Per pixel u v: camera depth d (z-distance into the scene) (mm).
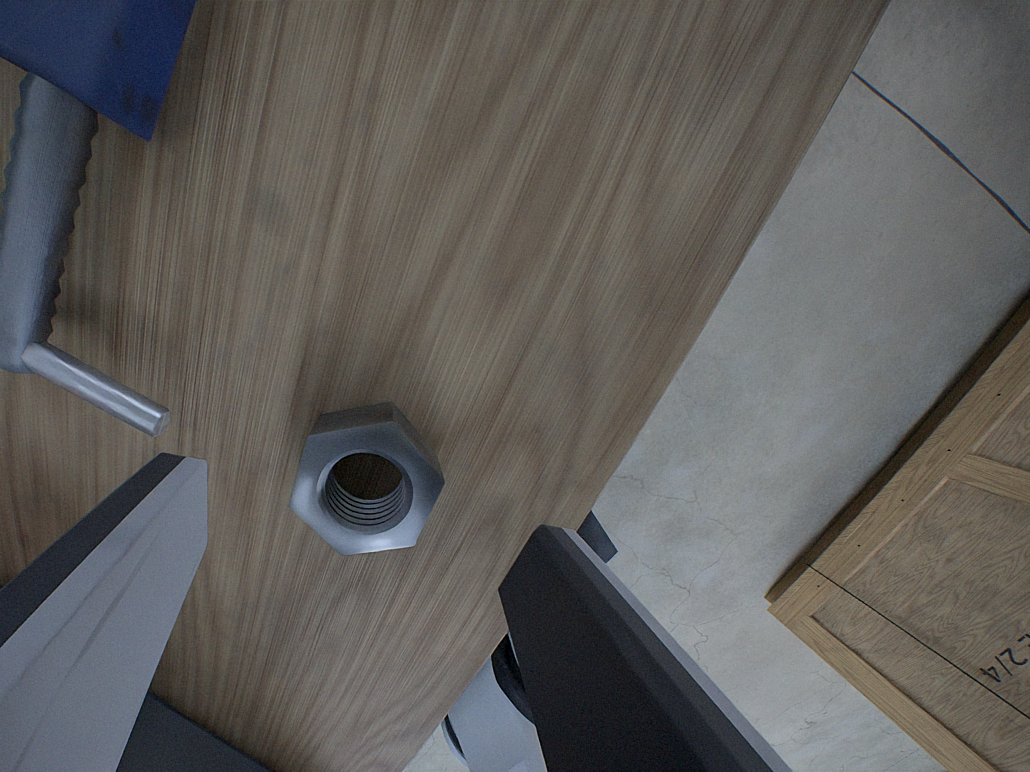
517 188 69
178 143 65
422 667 130
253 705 142
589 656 52
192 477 56
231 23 57
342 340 82
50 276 65
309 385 86
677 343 81
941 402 907
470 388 87
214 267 75
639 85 60
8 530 106
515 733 407
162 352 83
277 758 160
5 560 111
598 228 71
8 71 59
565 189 68
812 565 1056
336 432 75
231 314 79
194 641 126
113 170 67
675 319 79
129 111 54
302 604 117
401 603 116
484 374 85
